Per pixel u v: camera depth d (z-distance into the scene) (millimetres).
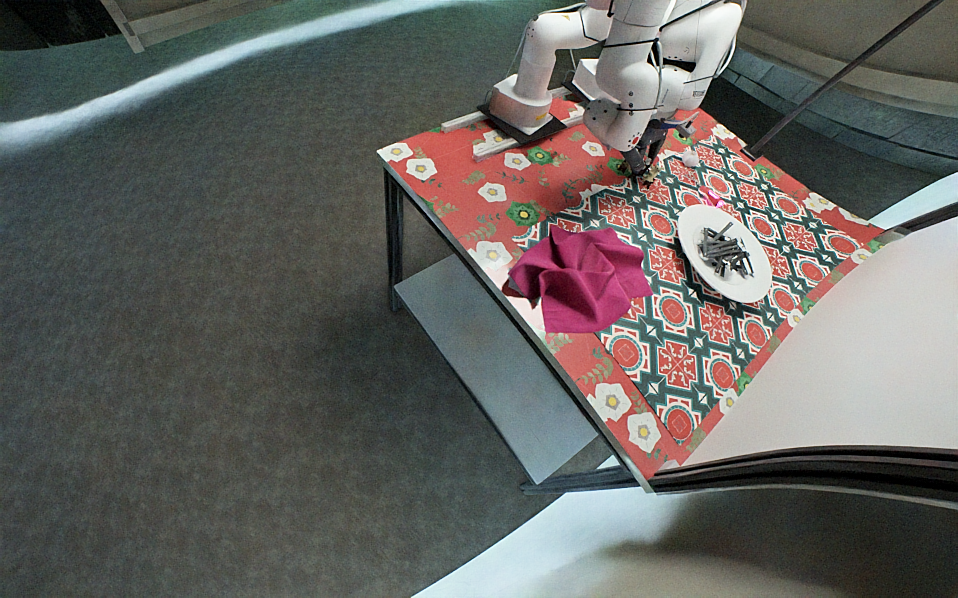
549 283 737
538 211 821
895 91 1344
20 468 1303
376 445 1419
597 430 693
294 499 1332
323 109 2178
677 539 532
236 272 1699
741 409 599
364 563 1253
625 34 498
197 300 1639
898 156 2206
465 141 905
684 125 680
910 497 268
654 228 817
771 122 2421
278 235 1782
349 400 1484
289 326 1599
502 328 1358
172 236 1781
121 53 2585
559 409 1247
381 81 2313
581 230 801
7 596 1134
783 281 779
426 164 867
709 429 634
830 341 552
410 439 1431
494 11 2888
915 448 267
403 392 1501
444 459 1405
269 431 1426
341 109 2177
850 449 293
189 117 2183
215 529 1272
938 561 302
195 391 1476
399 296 1426
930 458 260
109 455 1351
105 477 1314
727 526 463
